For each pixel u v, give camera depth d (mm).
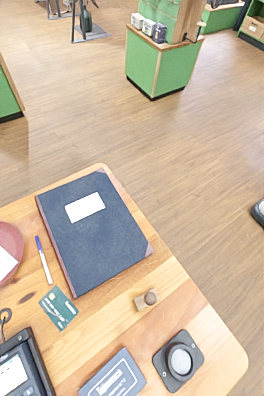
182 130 2092
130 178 1728
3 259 476
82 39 2981
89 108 2167
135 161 1829
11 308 436
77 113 2111
